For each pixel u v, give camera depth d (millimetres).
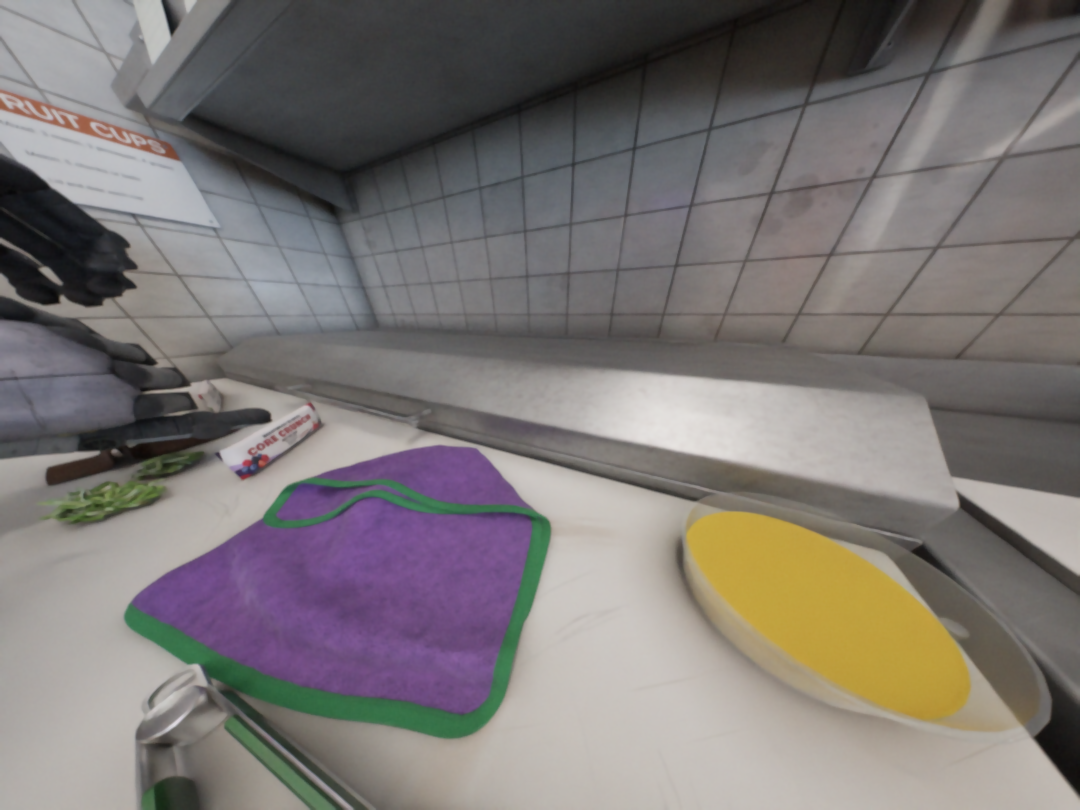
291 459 282
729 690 109
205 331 611
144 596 137
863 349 429
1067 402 353
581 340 545
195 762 92
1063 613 135
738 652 121
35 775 90
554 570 160
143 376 217
